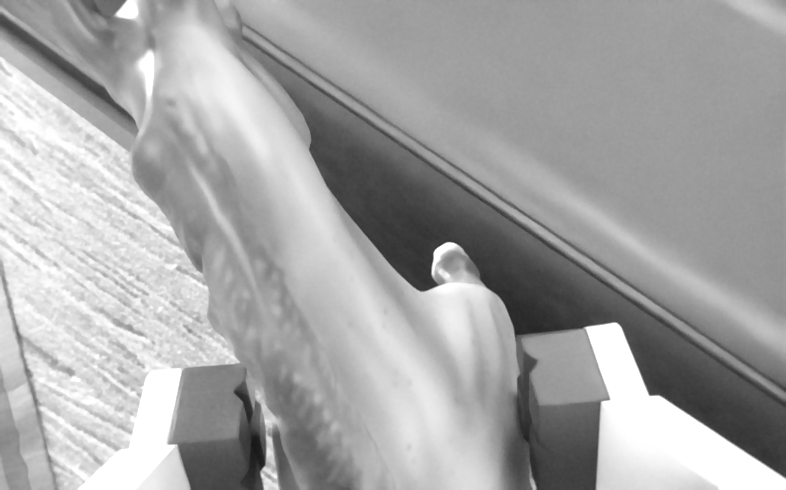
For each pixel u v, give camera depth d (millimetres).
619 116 387
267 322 107
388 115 407
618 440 121
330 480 115
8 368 386
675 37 394
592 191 380
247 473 131
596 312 399
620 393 122
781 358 362
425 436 123
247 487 129
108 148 408
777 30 391
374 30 406
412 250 501
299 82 426
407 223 458
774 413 375
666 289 373
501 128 390
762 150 378
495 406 137
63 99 419
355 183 462
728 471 109
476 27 402
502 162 390
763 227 370
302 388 110
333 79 413
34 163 410
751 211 372
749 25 392
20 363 386
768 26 392
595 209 379
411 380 122
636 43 394
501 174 391
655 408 119
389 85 402
